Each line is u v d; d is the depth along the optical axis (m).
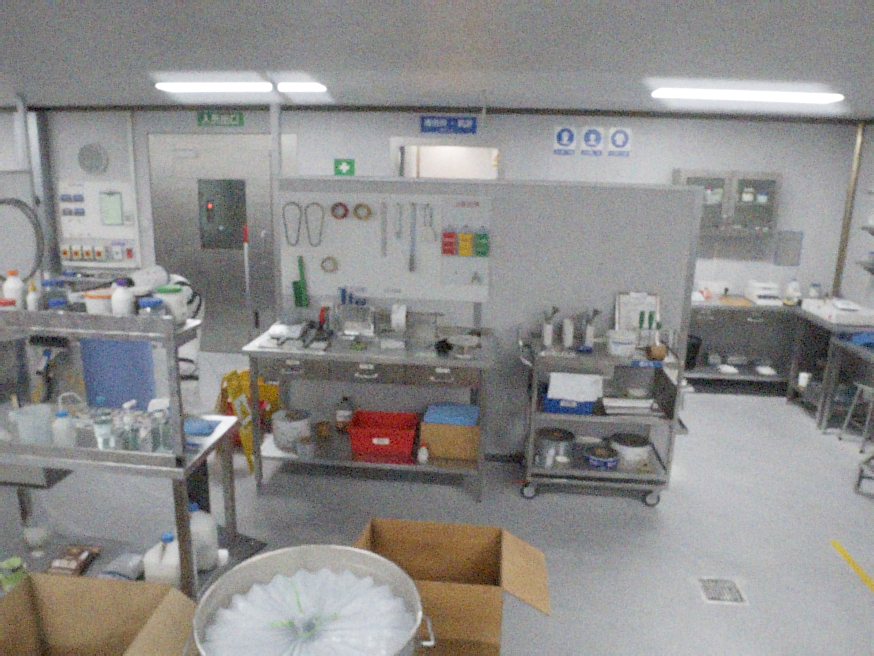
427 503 3.694
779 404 5.429
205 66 3.650
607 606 2.828
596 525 3.495
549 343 3.797
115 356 4.205
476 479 3.998
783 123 5.553
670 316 3.908
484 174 9.510
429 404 4.198
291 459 3.779
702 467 4.218
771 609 2.809
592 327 3.749
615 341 3.511
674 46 2.766
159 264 6.447
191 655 2.028
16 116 6.082
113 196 6.305
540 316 3.990
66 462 2.272
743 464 4.270
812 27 2.290
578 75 3.703
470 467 3.708
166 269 6.452
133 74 3.980
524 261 3.921
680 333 3.925
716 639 2.621
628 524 3.510
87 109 6.144
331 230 3.983
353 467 4.119
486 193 3.850
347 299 4.090
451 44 2.898
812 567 3.121
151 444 2.421
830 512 3.651
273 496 3.724
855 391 5.104
